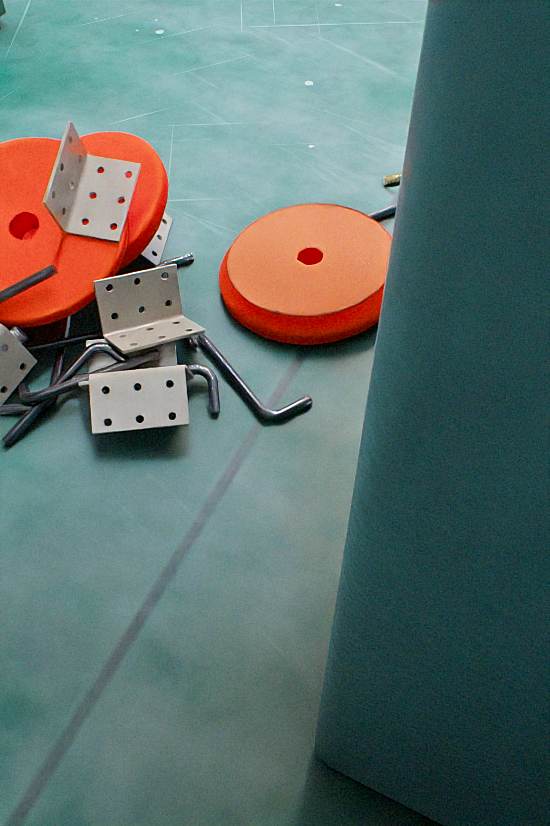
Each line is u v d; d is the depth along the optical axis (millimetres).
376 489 136
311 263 540
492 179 77
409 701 213
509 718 188
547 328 89
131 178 482
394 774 286
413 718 223
